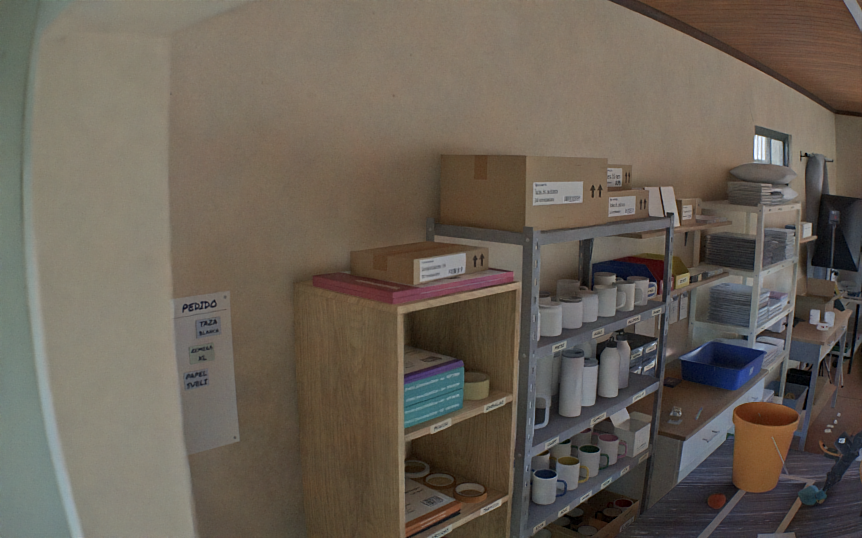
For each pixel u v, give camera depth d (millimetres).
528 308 1890
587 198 2098
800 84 5098
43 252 462
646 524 2060
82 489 498
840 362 4993
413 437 1608
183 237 1578
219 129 1611
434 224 2105
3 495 480
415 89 2058
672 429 2636
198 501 1669
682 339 3707
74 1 362
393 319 1538
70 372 488
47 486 521
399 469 1587
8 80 459
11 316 492
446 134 2176
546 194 1946
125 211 511
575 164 2034
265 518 1830
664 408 2876
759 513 2040
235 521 1758
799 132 5304
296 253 1822
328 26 1799
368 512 1690
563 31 2576
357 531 1735
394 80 1994
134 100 503
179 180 1552
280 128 1738
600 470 2430
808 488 2118
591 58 2735
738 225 4208
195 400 1640
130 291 522
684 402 2939
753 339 3425
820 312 4607
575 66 2656
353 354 1652
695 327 3830
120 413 523
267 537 1840
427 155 2127
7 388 490
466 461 2022
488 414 1942
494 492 1935
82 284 490
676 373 3361
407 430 1615
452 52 2153
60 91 454
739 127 4089
